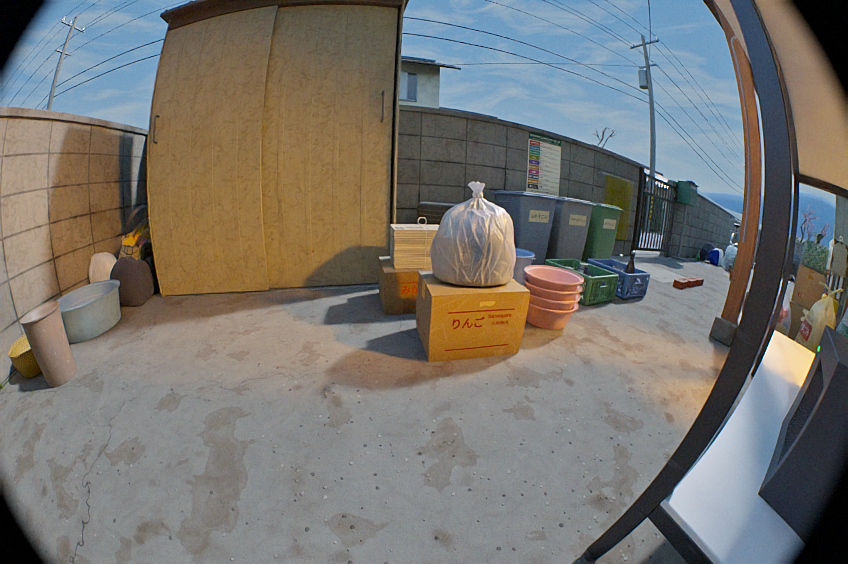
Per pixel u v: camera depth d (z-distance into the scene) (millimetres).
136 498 253
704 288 1808
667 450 441
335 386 754
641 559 217
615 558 244
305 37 1072
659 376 737
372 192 1457
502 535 349
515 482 461
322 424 608
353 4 1056
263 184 1289
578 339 1036
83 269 880
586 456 496
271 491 405
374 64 1226
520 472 484
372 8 1092
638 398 654
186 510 293
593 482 424
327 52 1138
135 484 281
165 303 1180
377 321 1174
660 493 189
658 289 1724
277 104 1171
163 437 436
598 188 2647
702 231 3679
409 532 363
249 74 1042
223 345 887
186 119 1011
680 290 1719
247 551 268
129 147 1205
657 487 196
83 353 586
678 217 3270
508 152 2277
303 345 952
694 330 1037
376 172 1428
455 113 2047
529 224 1958
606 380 762
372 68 1231
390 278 1187
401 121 1986
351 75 1219
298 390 718
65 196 647
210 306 1204
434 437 593
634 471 419
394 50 1220
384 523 379
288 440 542
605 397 685
